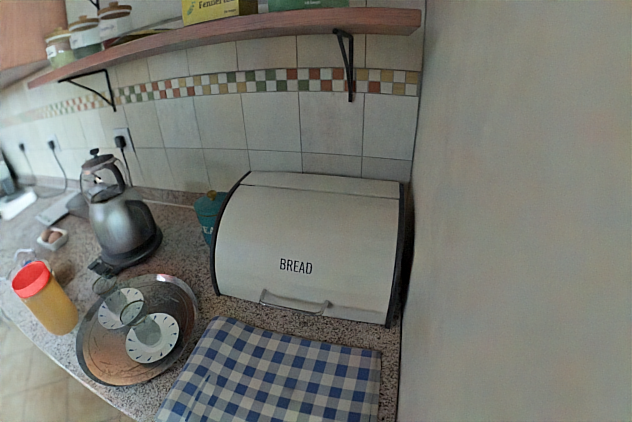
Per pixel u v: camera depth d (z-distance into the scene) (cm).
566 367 6.2
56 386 91.3
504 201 13.4
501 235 13.4
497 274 13.2
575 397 5.3
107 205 52.8
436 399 18.8
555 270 8.1
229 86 61.9
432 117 39.1
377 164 64.9
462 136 22.7
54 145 86.4
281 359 41.3
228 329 44.1
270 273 48.4
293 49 54.8
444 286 23.8
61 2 53.3
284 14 32.1
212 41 46.4
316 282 46.8
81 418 82.0
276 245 48.5
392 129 59.7
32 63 51.7
